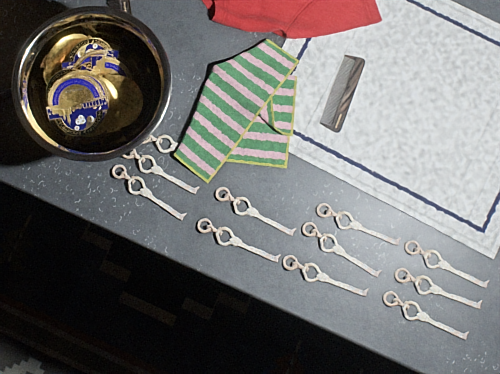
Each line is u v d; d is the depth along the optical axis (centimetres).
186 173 142.5
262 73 145.2
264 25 146.3
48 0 149.3
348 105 144.0
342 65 145.7
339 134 143.3
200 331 211.0
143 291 213.3
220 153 142.5
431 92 144.8
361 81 145.3
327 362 209.1
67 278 214.2
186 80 146.0
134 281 213.8
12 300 213.1
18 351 210.3
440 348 135.8
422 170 141.8
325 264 138.9
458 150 142.5
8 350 210.4
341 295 137.8
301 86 145.2
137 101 142.0
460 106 144.2
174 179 141.8
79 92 139.9
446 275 138.4
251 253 139.4
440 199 140.7
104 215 141.0
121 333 211.1
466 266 138.6
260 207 141.1
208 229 139.5
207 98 144.2
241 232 140.2
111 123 142.2
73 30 140.3
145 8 149.0
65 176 142.5
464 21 147.5
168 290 213.3
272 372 208.7
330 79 145.4
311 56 146.4
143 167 142.8
